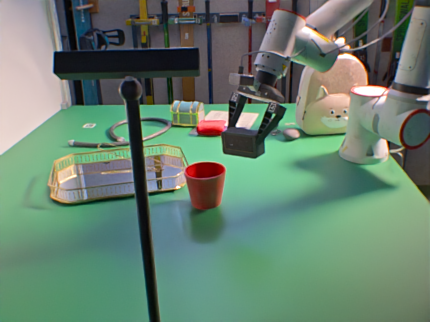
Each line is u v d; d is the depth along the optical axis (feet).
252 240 3.135
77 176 4.150
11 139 5.025
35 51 5.612
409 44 3.641
